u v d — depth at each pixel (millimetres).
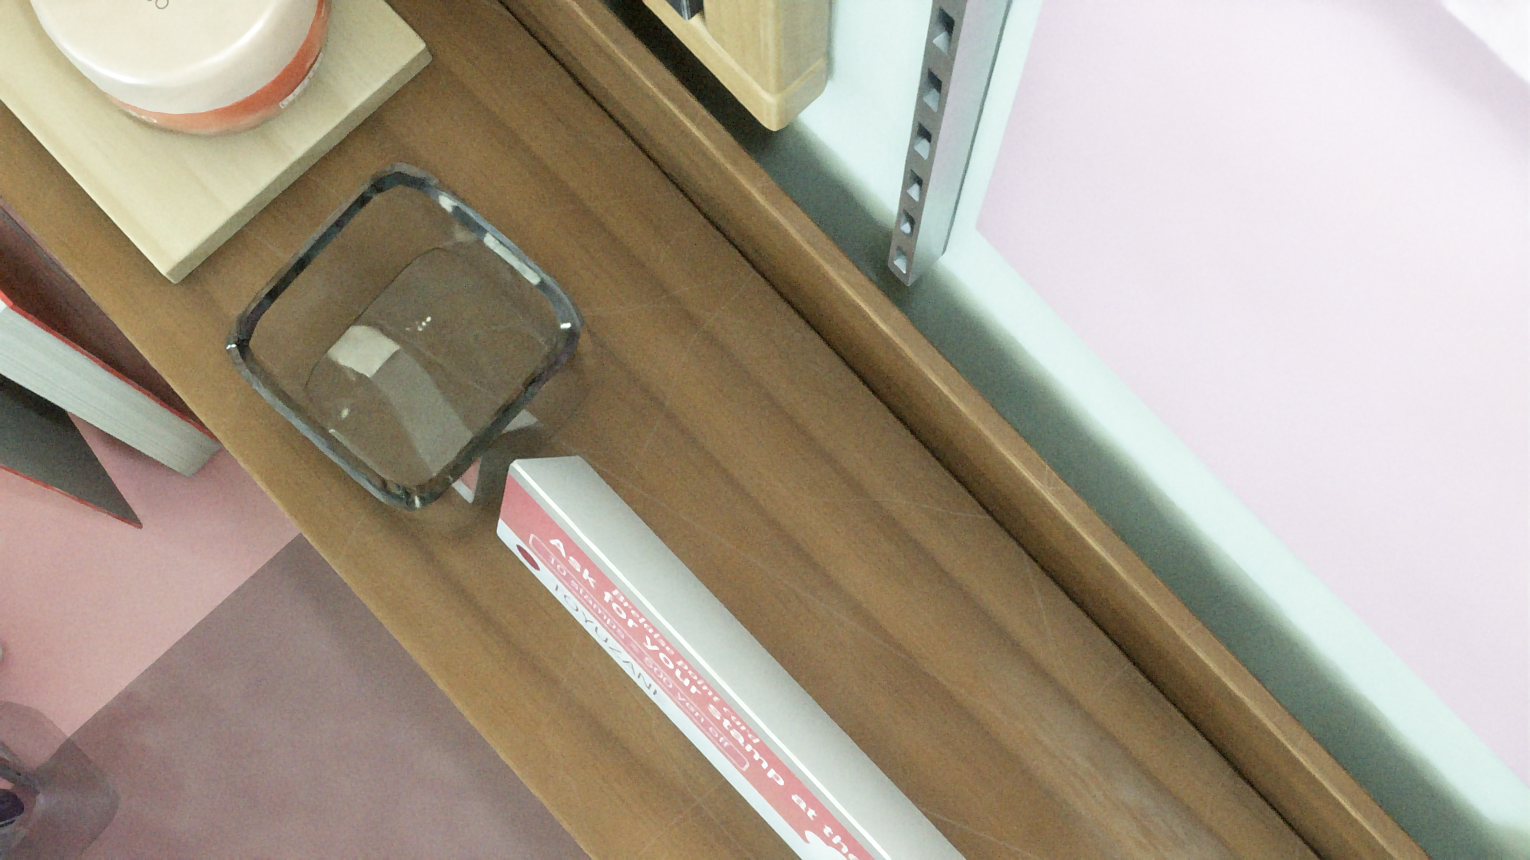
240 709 718
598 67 490
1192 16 256
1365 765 477
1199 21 256
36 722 718
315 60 497
